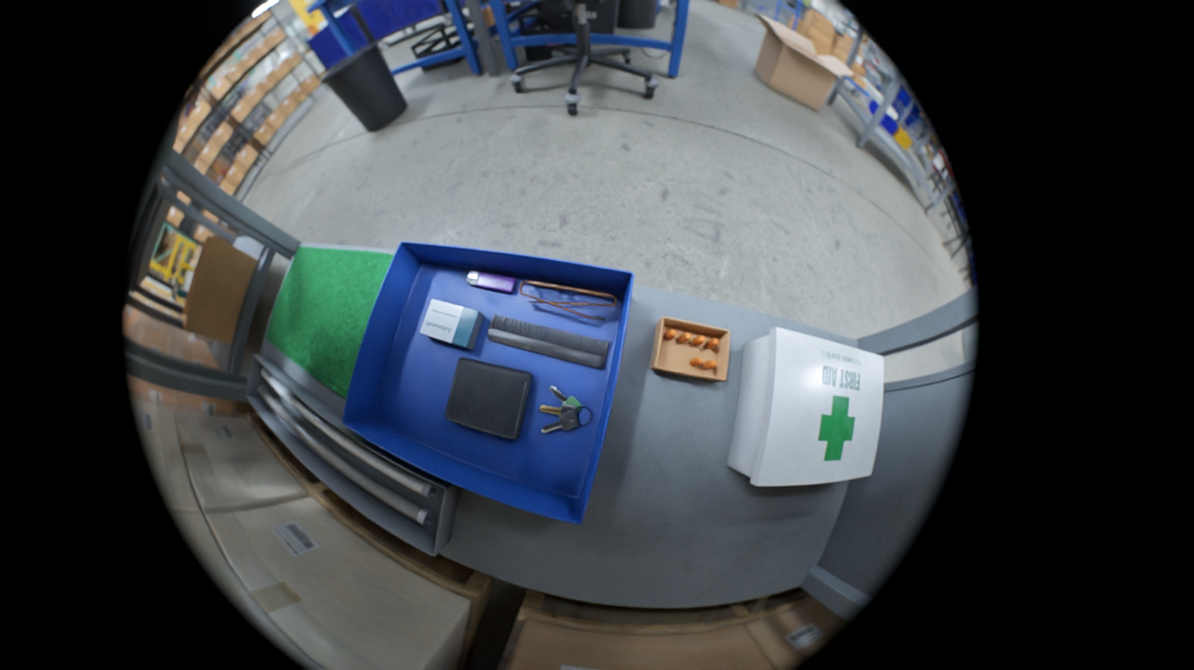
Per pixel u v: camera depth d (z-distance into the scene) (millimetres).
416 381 362
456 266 408
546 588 255
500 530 290
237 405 540
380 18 1372
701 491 270
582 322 354
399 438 324
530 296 343
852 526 164
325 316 426
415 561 357
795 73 593
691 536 252
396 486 319
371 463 308
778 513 233
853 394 193
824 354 218
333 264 463
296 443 341
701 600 210
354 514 477
